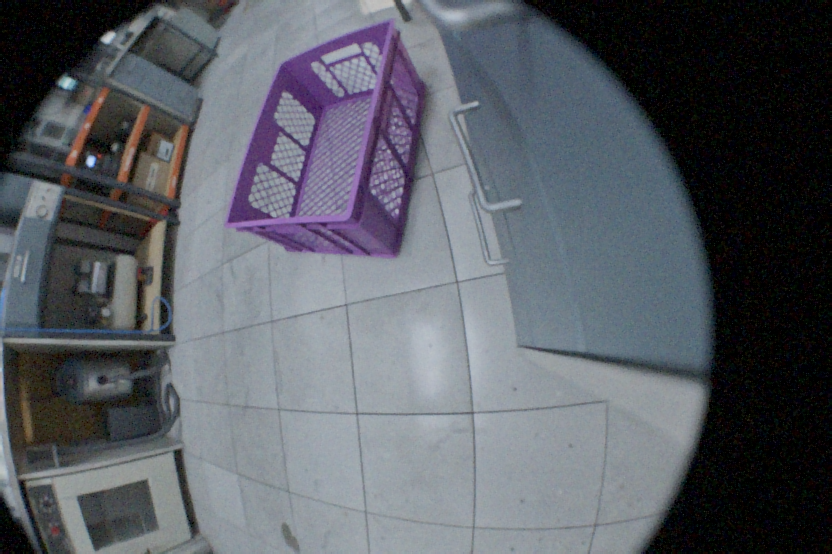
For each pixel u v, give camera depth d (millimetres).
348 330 711
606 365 81
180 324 1261
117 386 1183
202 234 1189
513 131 132
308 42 903
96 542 826
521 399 475
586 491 370
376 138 446
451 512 530
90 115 824
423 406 591
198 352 1139
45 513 550
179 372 1252
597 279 80
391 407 634
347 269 720
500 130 163
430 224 598
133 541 845
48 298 1078
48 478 619
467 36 116
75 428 1115
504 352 501
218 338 1047
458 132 209
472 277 544
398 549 590
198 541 1126
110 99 987
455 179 563
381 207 520
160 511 1018
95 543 815
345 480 692
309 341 780
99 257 1390
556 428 428
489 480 493
